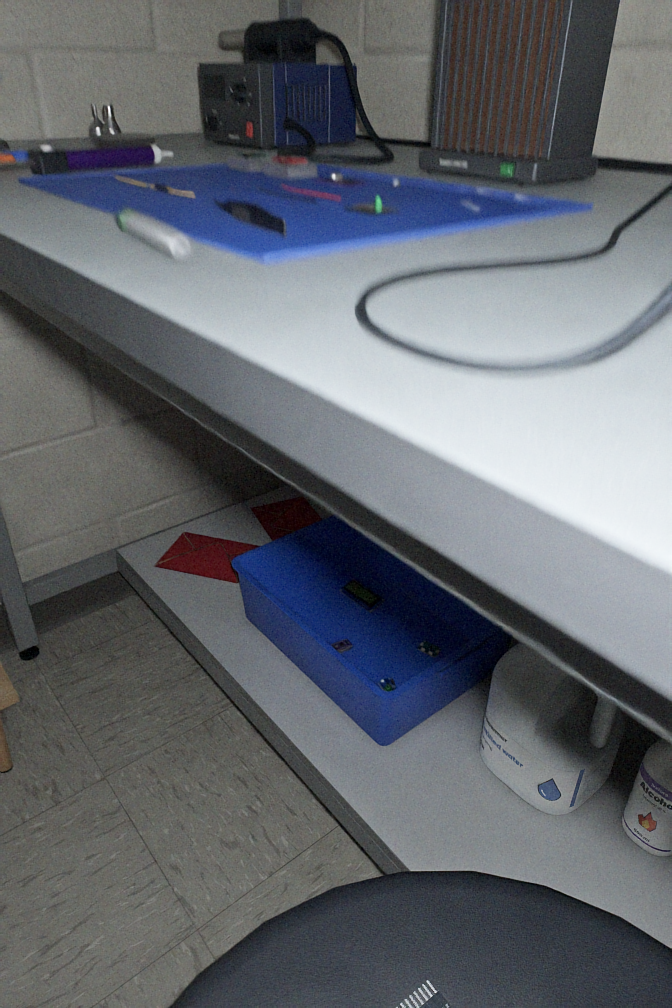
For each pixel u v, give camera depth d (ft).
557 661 0.746
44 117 3.486
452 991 1.009
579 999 1.003
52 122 3.511
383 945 1.064
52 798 3.631
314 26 2.934
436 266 1.139
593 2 1.920
